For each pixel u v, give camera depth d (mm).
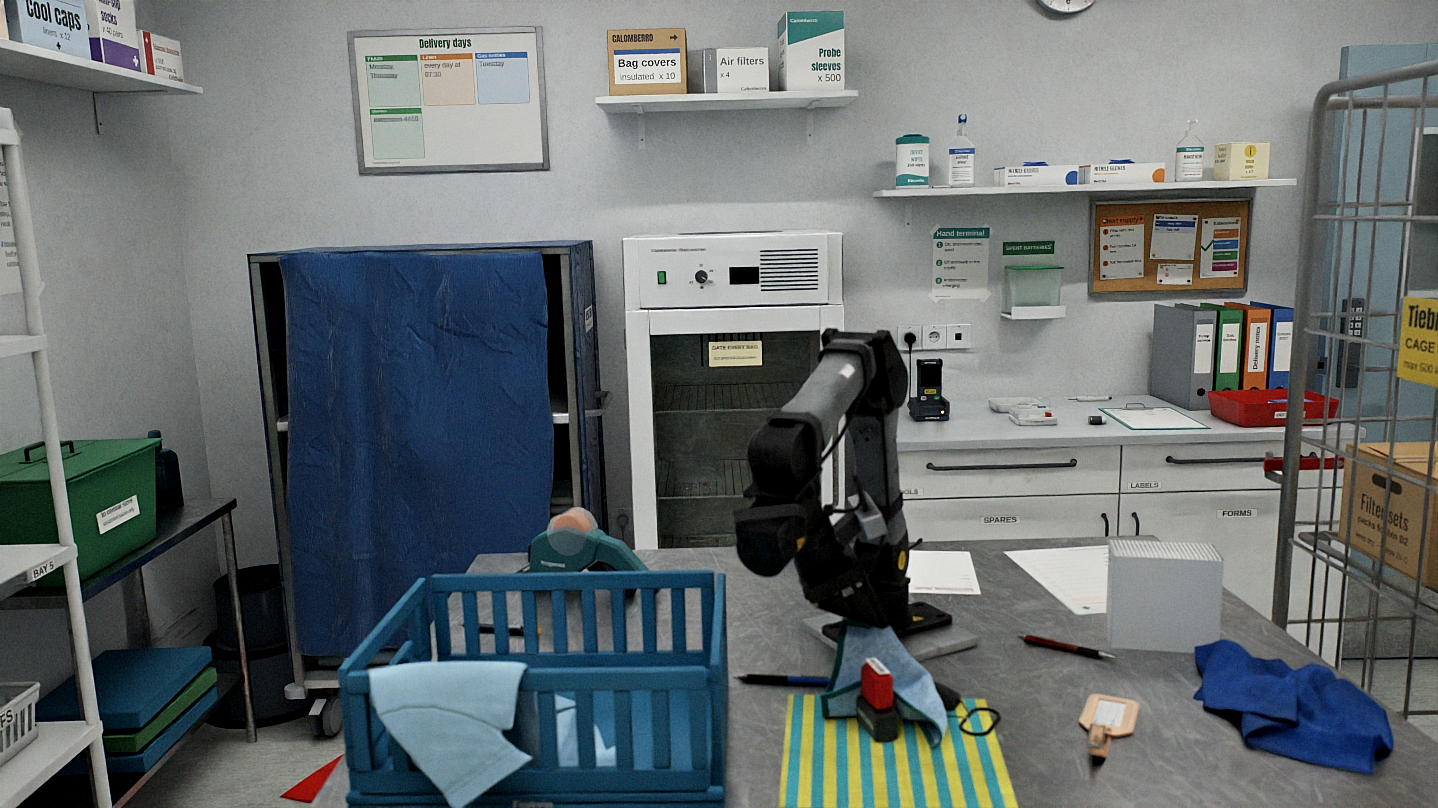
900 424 3218
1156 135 3463
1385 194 3254
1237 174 3318
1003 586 1698
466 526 3031
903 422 3247
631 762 1074
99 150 3042
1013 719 1260
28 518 2300
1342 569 1698
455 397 2977
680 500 3567
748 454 1183
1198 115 3452
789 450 1150
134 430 3184
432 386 2983
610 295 3543
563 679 1059
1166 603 1426
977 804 1078
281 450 3024
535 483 3022
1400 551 1626
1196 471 3030
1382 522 1671
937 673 1389
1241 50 3416
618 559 1680
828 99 3196
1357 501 1739
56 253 2828
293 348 2941
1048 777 1131
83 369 2935
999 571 1768
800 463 1171
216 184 3465
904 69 3418
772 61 3410
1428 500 1491
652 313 2895
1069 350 3591
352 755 1095
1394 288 3306
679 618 1349
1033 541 1919
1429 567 1558
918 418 3249
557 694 1332
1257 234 3525
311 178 3464
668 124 3443
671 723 1249
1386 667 3476
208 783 2953
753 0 3375
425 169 3450
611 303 3548
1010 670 1393
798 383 3497
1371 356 3346
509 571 1834
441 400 2984
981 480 3029
